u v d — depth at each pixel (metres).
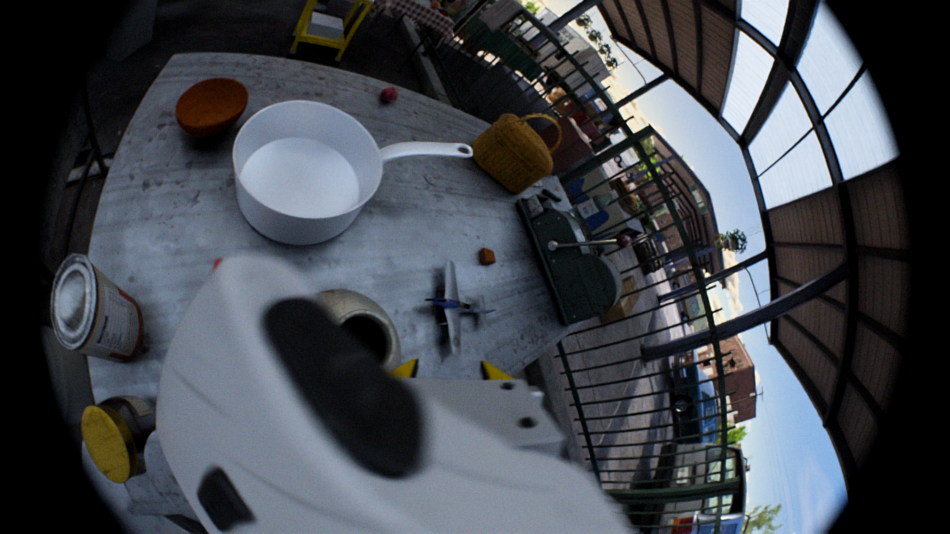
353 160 0.363
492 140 0.602
